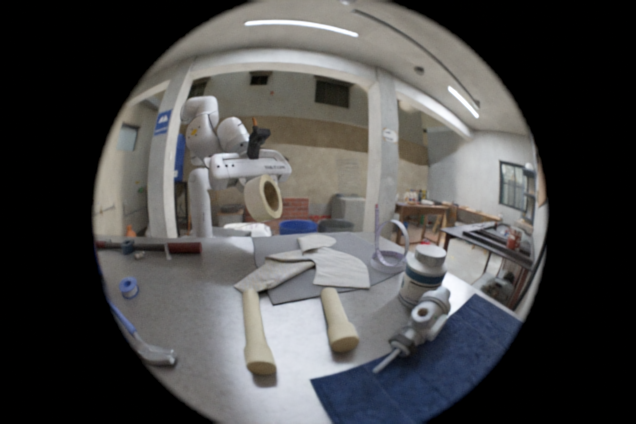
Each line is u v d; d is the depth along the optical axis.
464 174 3.347
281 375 0.119
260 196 0.297
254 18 0.652
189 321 0.157
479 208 2.984
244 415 0.056
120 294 0.111
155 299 0.163
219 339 0.148
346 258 0.395
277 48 1.360
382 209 2.185
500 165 2.211
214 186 0.305
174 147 1.456
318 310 0.230
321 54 1.540
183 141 2.346
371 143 2.182
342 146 3.692
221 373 0.101
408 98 2.107
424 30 0.588
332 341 0.153
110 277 0.121
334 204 3.776
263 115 3.039
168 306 0.164
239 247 0.420
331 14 0.720
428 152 4.464
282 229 1.901
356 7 0.545
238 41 1.031
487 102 1.272
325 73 1.776
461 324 0.155
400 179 4.336
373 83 1.901
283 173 0.418
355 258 0.396
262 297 0.246
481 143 2.594
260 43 1.203
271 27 0.902
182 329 0.137
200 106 0.424
